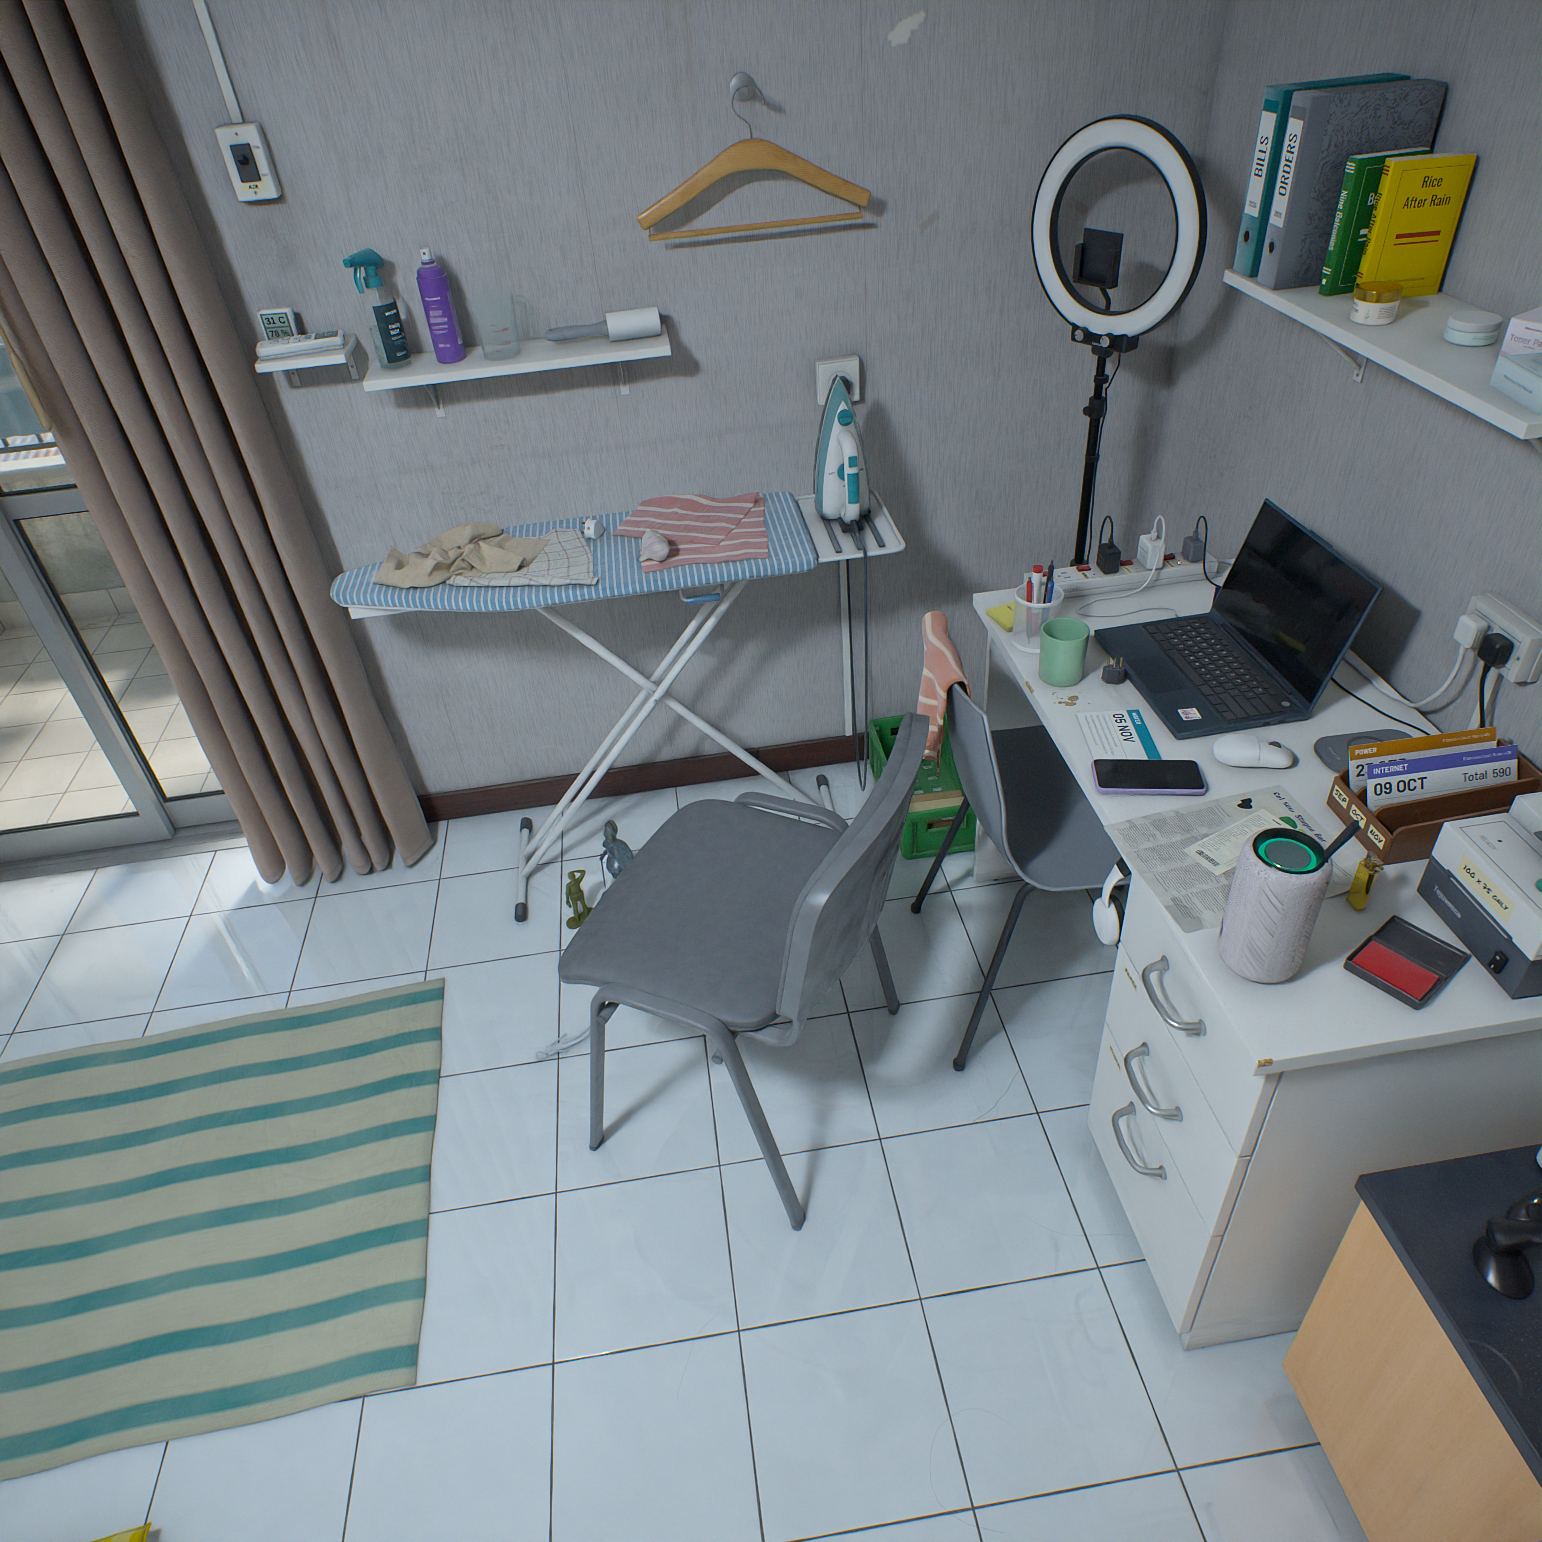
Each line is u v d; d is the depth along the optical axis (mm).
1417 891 1382
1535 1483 1083
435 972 2423
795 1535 1528
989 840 2435
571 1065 2195
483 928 2520
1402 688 1768
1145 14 1972
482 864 2697
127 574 2141
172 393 1964
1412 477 1674
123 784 2736
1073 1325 1724
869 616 2659
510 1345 1765
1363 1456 1403
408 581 2101
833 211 2100
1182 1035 1467
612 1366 1727
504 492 2348
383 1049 2256
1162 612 1970
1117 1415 1617
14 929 2639
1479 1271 1203
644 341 2098
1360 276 1540
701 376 2255
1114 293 2267
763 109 1981
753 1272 1830
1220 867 1448
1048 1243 1831
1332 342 1719
